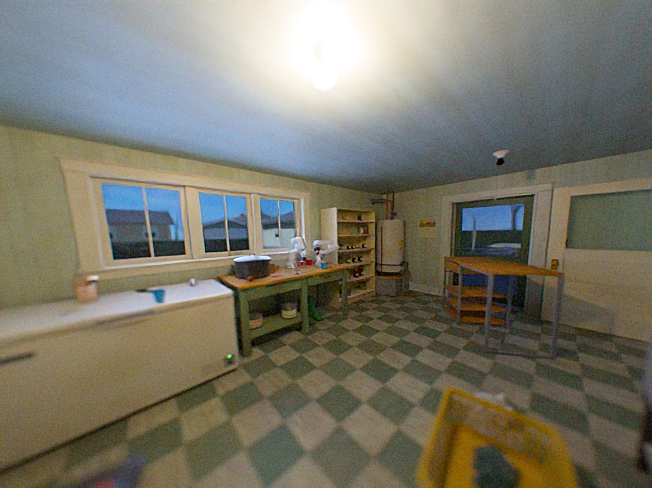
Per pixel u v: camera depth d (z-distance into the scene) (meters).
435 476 0.840
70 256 1.497
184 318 1.365
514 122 1.371
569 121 1.373
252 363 1.728
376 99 1.103
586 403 1.270
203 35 0.730
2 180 1.294
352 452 1.015
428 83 0.991
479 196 2.881
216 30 0.713
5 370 0.925
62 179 1.448
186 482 0.905
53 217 1.434
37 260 1.403
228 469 0.952
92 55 0.801
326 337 2.131
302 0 0.626
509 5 0.652
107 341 1.133
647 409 0.885
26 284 1.380
